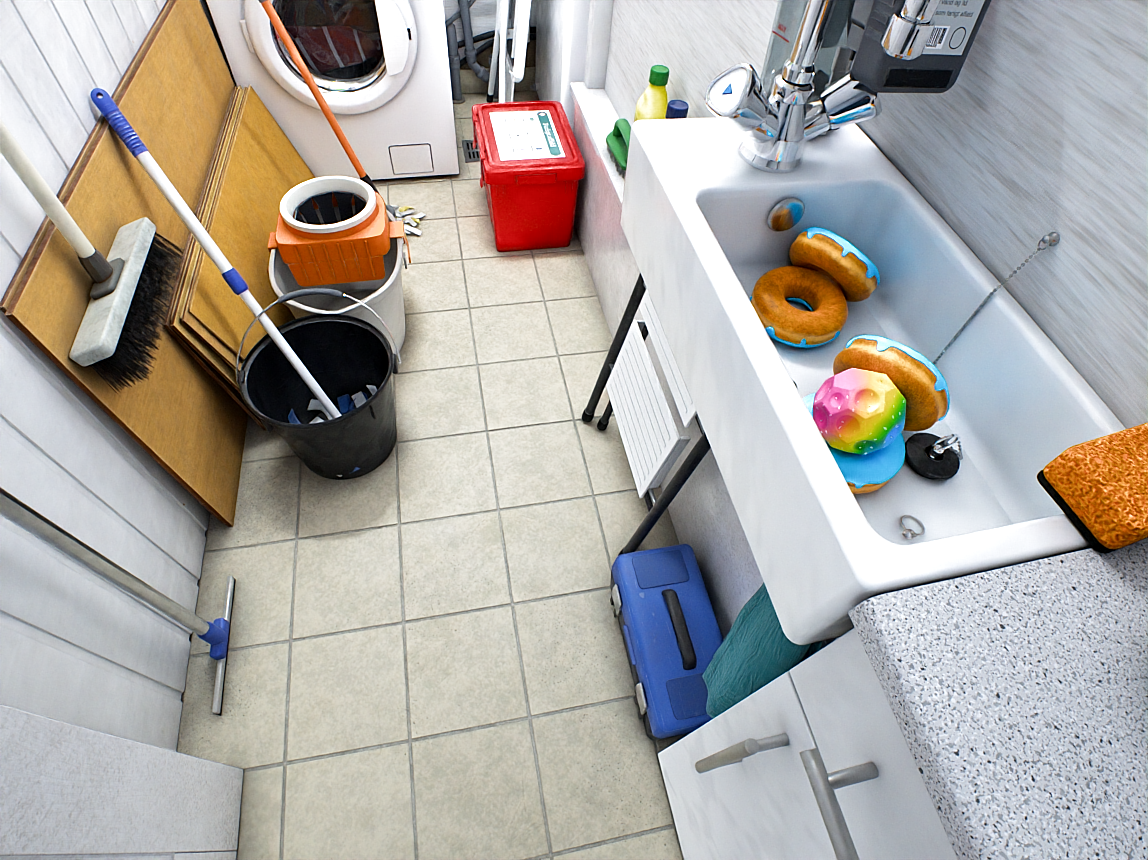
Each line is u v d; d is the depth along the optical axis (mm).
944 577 332
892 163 592
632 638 1004
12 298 708
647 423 1042
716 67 936
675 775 832
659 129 598
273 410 1203
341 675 1040
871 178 570
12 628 658
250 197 1403
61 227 766
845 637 376
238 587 1120
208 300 1130
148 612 942
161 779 711
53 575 733
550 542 1213
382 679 1041
